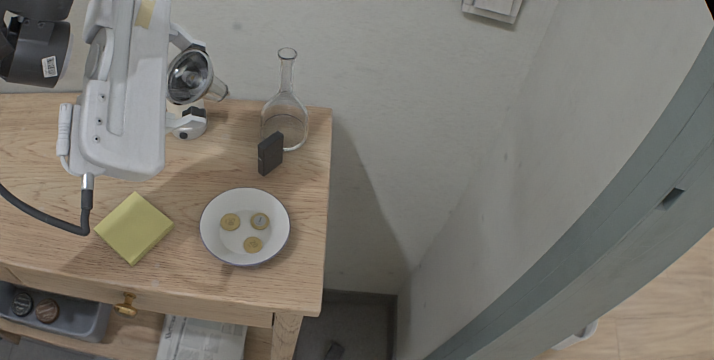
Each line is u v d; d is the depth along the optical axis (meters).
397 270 1.133
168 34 0.384
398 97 0.650
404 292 1.191
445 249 0.896
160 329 1.122
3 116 0.690
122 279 0.525
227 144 0.636
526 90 0.556
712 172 0.208
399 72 0.608
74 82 0.709
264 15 0.562
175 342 1.082
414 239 0.992
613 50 0.328
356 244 1.046
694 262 1.326
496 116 0.638
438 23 0.522
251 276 0.526
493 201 0.670
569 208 0.433
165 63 0.378
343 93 0.663
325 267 1.169
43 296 1.164
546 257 0.461
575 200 0.420
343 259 1.118
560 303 0.445
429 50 0.563
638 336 1.185
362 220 0.955
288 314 0.567
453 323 0.783
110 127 0.341
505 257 0.603
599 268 0.364
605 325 1.230
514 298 0.533
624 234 0.307
